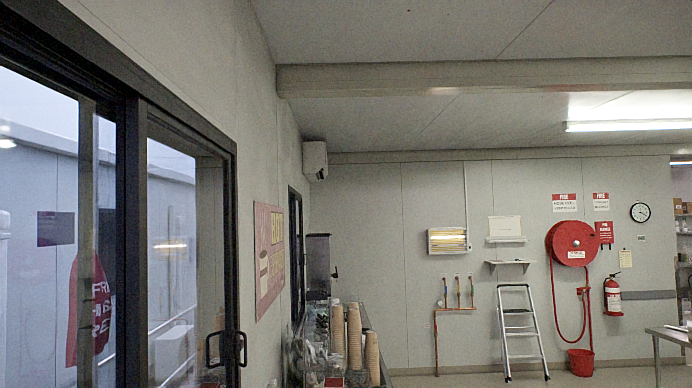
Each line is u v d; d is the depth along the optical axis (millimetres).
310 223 5281
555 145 5246
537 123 3934
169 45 766
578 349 5228
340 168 5332
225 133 1154
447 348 5229
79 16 491
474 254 5306
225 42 1185
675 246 5369
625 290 5322
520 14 1779
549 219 5353
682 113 3709
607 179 5400
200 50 951
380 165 5345
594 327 5285
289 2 1621
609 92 2986
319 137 4273
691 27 1957
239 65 1362
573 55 2260
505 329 5259
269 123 1992
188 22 875
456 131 4185
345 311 4700
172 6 787
